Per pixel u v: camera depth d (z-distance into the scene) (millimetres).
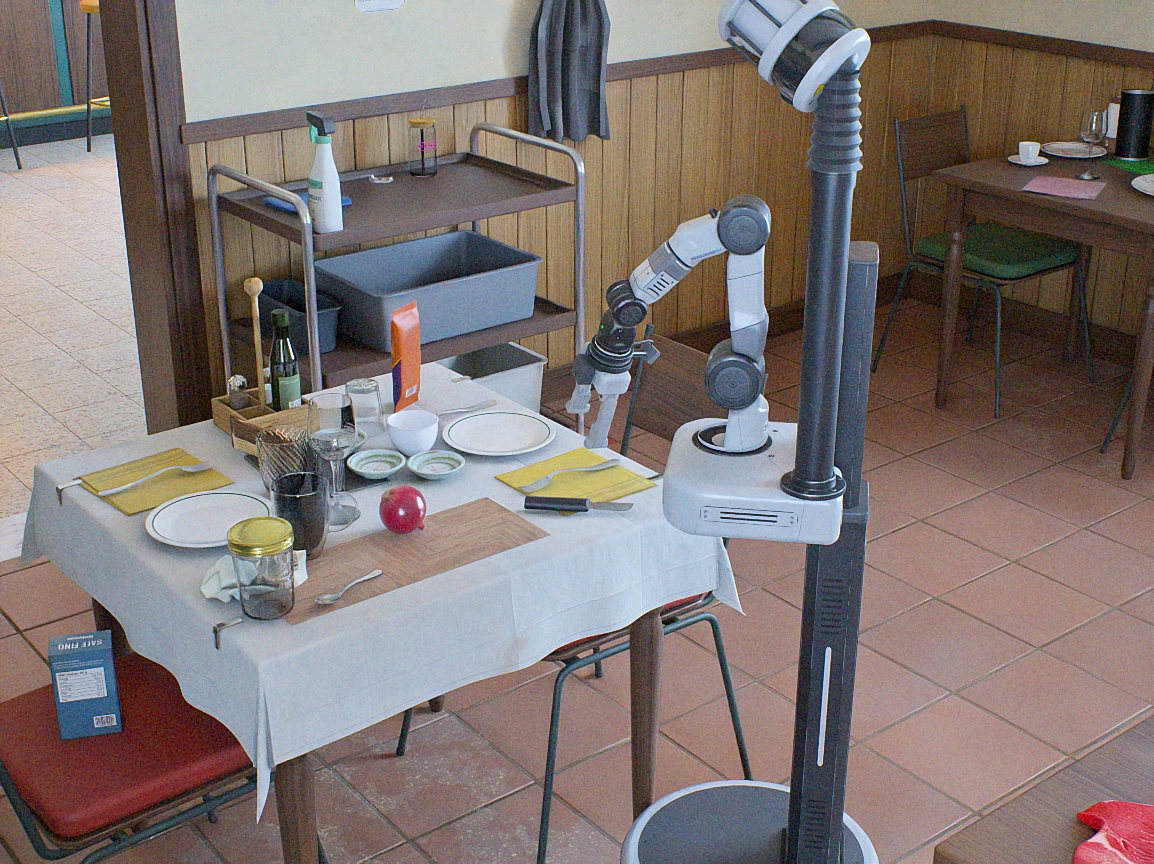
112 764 2337
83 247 6504
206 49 3846
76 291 5954
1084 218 4265
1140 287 5091
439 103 4295
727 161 5077
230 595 2196
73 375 5126
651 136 4840
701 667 3458
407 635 2192
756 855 2544
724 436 2289
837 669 2325
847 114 1905
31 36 8096
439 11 4227
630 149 4805
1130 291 5124
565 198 3990
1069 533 4063
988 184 4436
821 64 1861
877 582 3818
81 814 2236
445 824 2945
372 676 2170
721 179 5086
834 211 1953
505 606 2289
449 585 2248
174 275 3969
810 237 1986
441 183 4114
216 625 2139
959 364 5219
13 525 4102
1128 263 5105
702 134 4971
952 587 3796
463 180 4144
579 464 2635
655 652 2610
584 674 3432
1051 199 4281
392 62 4185
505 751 3163
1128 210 4171
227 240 4044
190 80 3845
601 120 4587
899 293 5010
